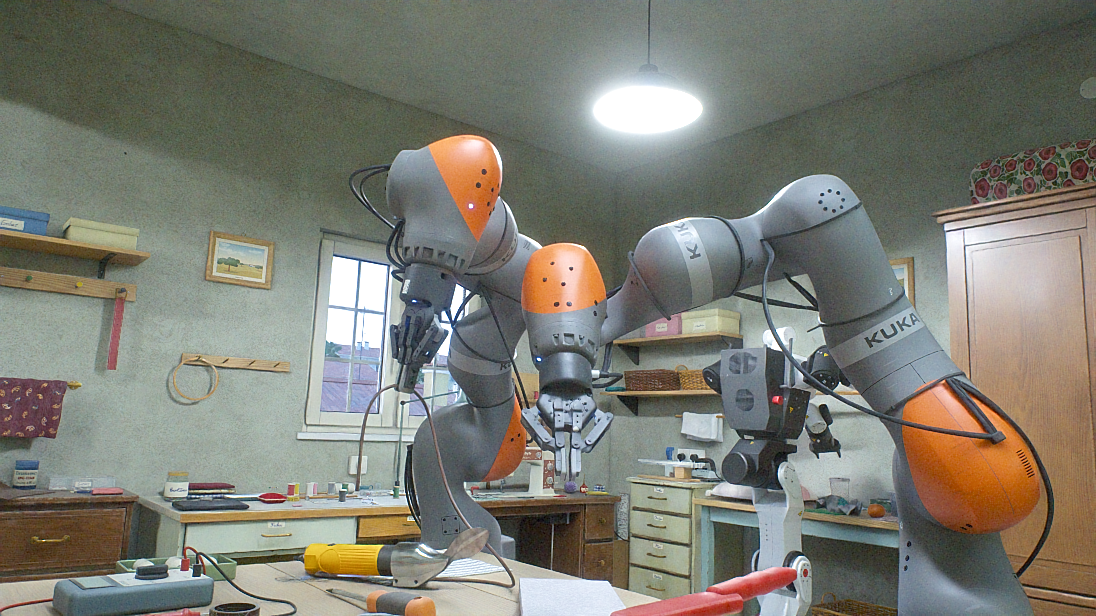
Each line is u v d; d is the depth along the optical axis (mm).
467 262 1093
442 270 1075
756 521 3325
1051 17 2975
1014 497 983
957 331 2703
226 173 3403
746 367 2742
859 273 1091
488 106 4014
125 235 2921
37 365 2894
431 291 1059
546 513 3706
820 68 3458
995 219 2652
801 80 3582
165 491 2893
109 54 3149
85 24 3104
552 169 4625
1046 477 1032
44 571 2549
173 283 3222
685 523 3675
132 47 3207
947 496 1021
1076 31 2990
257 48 3484
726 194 4244
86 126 3072
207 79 3389
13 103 2923
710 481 3889
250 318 3410
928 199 3361
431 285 1060
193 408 3226
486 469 1615
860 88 3639
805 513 3105
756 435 2813
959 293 2714
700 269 1122
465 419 1608
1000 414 1031
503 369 1552
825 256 1096
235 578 1008
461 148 1073
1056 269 2489
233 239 3384
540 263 1147
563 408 1039
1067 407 2417
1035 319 2518
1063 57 3014
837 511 3068
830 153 3769
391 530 3064
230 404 3322
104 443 3009
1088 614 2305
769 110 3924
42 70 2994
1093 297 2398
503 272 1446
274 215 3522
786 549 2732
